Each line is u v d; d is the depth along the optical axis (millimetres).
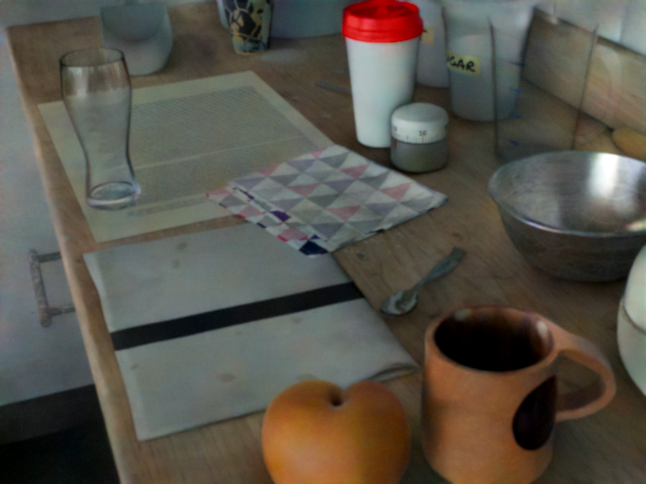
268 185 977
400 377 690
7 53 1627
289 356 713
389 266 832
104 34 1377
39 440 1981
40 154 1085
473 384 546
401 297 775
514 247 856
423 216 916
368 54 1008
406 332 741
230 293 796
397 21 989
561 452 613
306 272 822
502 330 613
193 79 1302
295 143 1086
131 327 752
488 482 575
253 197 955
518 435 559
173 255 856
